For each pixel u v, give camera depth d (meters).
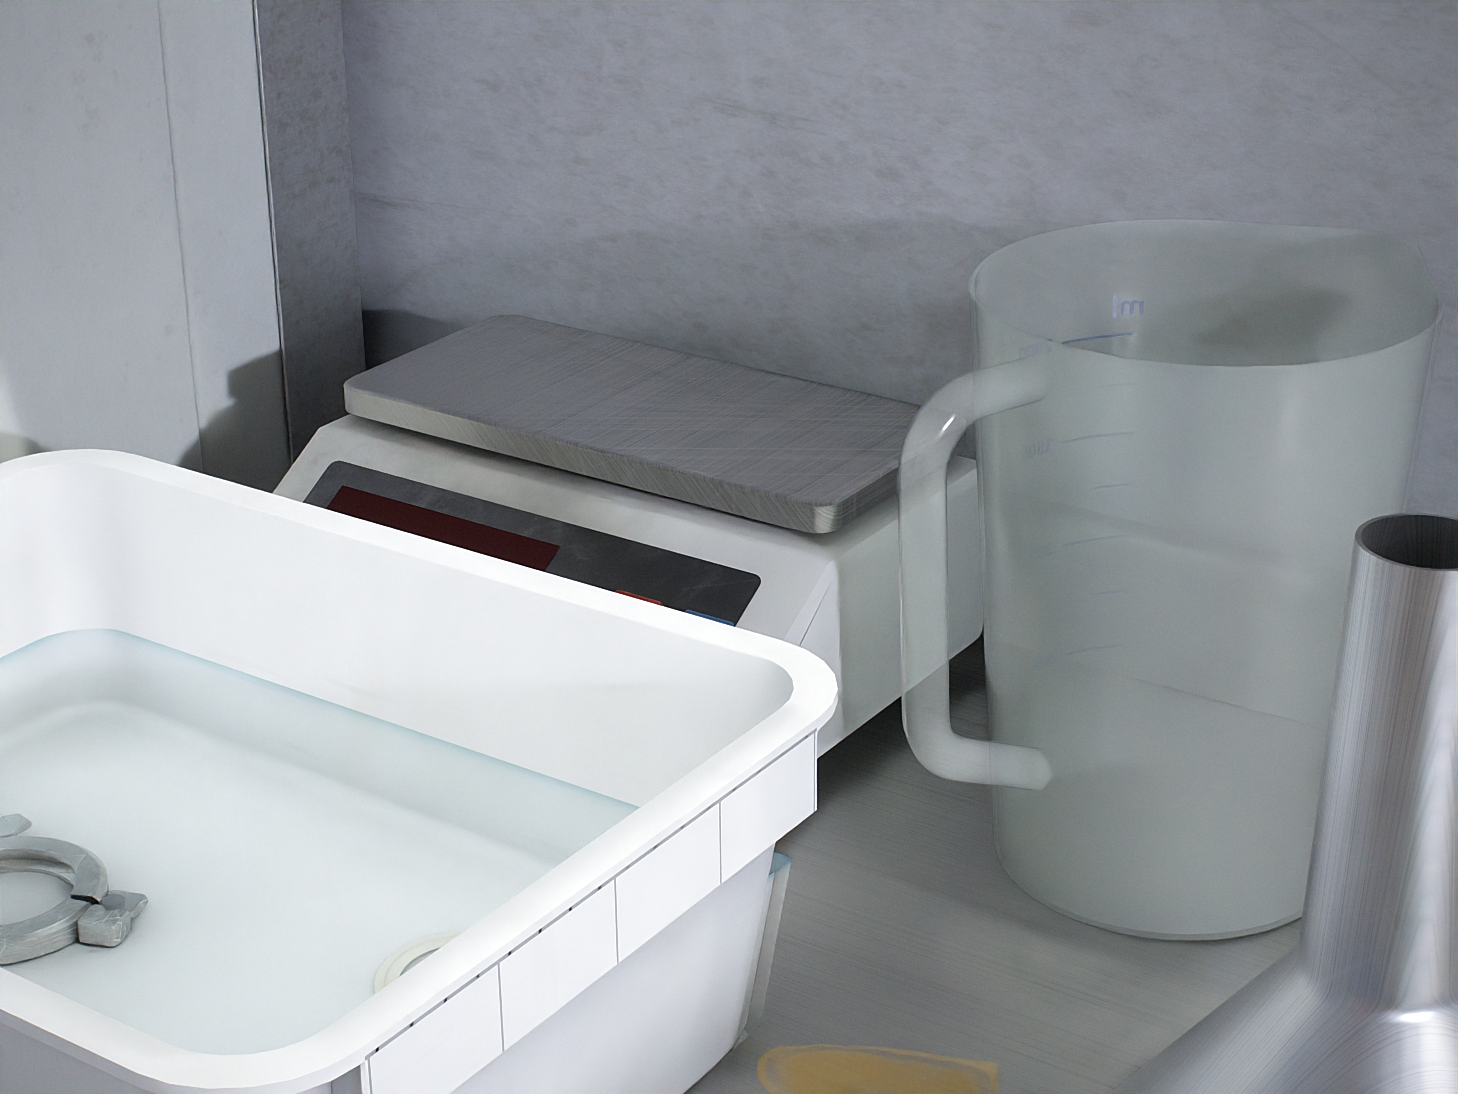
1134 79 0.940
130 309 1.061
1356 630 0.574
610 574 0.922
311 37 1.111
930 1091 0.764
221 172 1.089
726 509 0.922
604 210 1.101
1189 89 0.929
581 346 1.053
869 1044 0.786
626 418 0.978
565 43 1.083
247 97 1.092
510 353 1.046
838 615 0.908
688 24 1.044
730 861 0.700
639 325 1.112
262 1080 0.569
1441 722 0.570
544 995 0.638
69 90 1.008
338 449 1.007
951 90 0.985
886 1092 0.764
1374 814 0.582
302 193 1.128
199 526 0.880
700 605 0.901
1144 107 0.941
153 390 1.083
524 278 1.140
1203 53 0.921
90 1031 0.587
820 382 1.068
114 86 1.027
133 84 1.035
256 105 1.097
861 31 0.998
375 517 0.976
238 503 0.868
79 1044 0.582
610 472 0.948
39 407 1.032
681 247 1.085
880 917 0.852
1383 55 0.883
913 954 0.831
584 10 1.071
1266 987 0.623
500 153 1.123
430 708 0.838
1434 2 0.866
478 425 0.977
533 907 0.634
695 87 1.052
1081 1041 0.786
